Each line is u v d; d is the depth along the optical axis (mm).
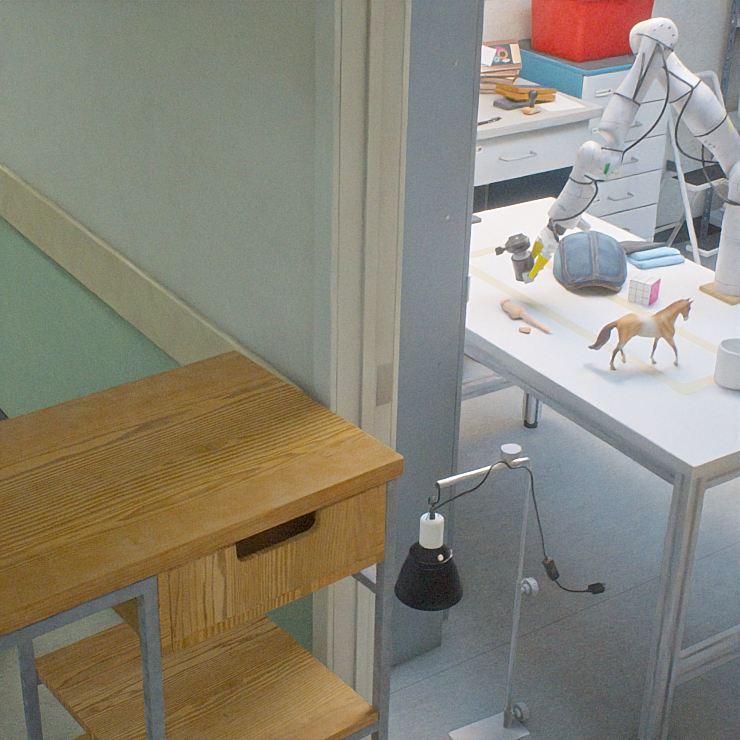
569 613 3495
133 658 2550
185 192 2733
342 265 2308
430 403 3020
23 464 2179
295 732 2381
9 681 3205
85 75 3019
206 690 2474
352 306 2355
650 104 4757
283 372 2563
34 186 3464
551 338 3197
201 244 2728
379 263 2352
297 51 2251
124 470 2170
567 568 3674
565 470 4134
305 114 2277
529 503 3962
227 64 2462
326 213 2268
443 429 3075
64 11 3033
